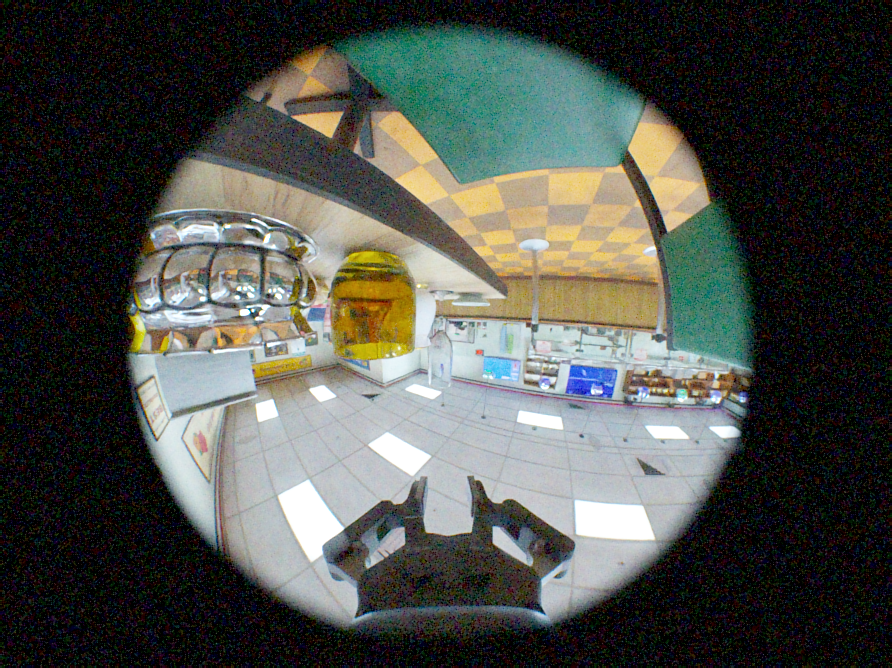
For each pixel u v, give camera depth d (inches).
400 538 42.76
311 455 82.14
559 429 117.30
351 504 55.86
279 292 2.41
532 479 73.84
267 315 2.37
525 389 192.19
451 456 101.13
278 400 137.59
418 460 96.07
